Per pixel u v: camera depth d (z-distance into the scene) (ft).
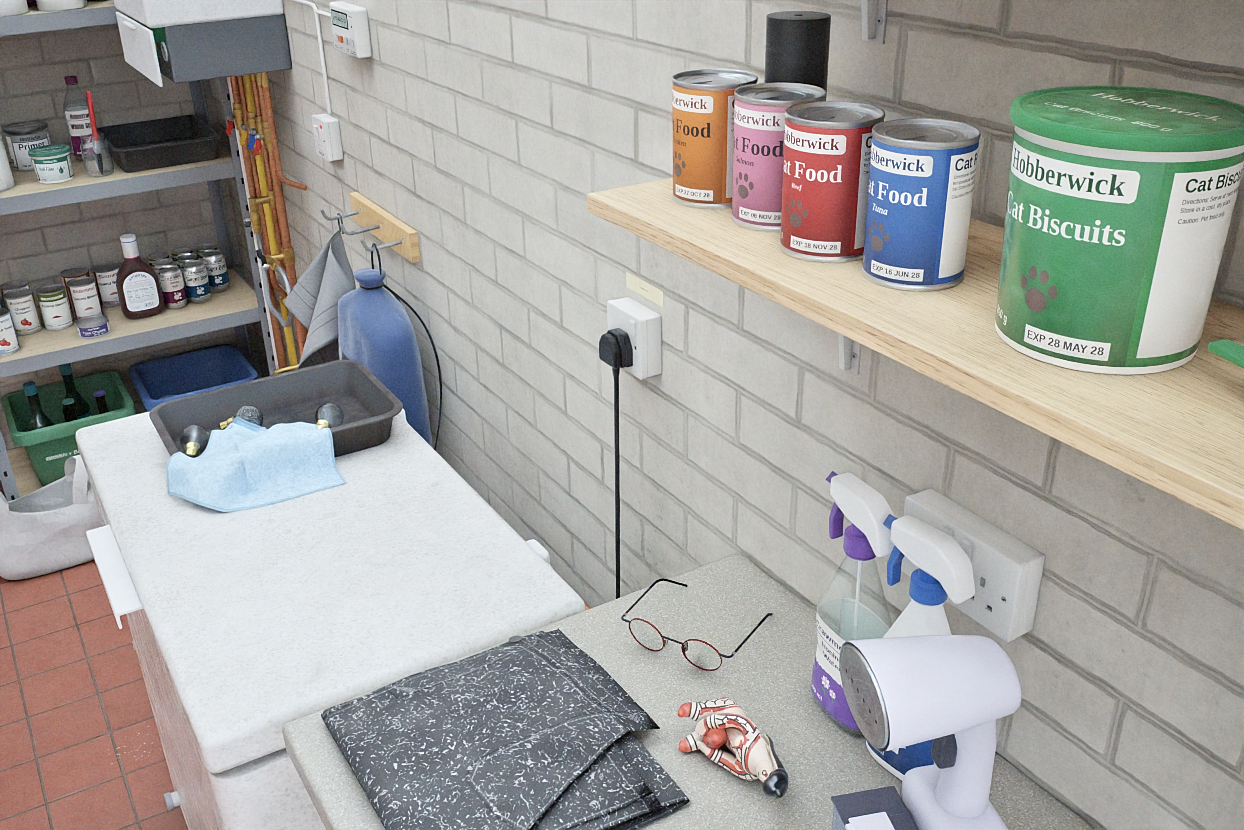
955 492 3.650
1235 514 1.927
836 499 3.654
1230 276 2.662
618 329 5.028
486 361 6.800
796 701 4.012
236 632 4.694
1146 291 2.245
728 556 4.971
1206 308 2.349
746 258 3.017
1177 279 2.240
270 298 10.334
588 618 4.462
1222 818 3.072
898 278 2.779
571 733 3.728
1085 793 3.492
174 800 7.152
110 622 9.391
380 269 7.280
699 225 3.274
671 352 4.942
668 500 5.307
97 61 10.561
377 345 7.151
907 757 3.596
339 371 6.602
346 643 4.617
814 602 4.494
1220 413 2.180
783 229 3.033
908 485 3.837
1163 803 3.236
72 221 10.977
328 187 8.648
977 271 2.895
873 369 3.839
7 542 9.713
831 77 3.648
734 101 3.275
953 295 2.752
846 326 2.677
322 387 6.576
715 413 4.763
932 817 3.096
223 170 10.229
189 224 11.566
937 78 3.273
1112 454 2.116
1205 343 2.472
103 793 7.693
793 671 4.155
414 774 3.572
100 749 8.070
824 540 4.331
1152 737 3.211
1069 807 3.566
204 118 11.209
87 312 10.633
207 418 6.283
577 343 5.699
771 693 4.052
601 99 4.900
